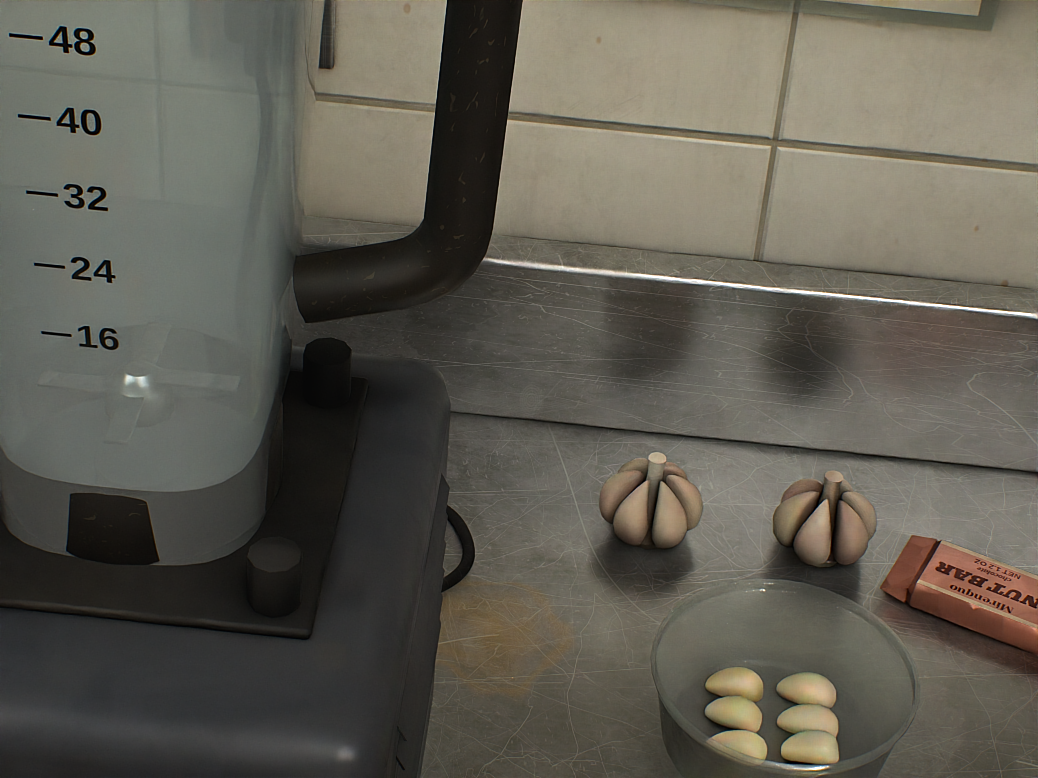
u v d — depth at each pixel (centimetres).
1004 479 111.7
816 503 104.8
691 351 109.3
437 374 82.2
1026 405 109.6
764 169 106.0
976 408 109.9
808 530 102.7
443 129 64.8
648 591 103.0
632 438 112.4
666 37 102.1
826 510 102.8
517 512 107.0
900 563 104.5
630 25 101.9
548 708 96.4
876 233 107.7
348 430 77.8
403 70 104.3
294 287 68.7
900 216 107.0
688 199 107.4
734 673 96.7
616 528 103.7
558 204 108.2
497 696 96.8
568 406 112.0
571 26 102.2
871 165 105.4
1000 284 108.9
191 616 69.5
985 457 111.8
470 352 110.4
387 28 103.0
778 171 106.0
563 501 107.9
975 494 110.6
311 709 67.2
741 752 93.3
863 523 103.4
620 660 99.1
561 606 101.8
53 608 69.6
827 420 111.2
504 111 64.7
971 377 108.8
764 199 107.0
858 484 110.6
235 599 70.3
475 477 109.0
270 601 69.3
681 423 112.1
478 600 101.7
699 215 107.9
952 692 98.9
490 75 63.4
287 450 76.6
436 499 79.7
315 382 78.1
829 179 106.0
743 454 111.9
